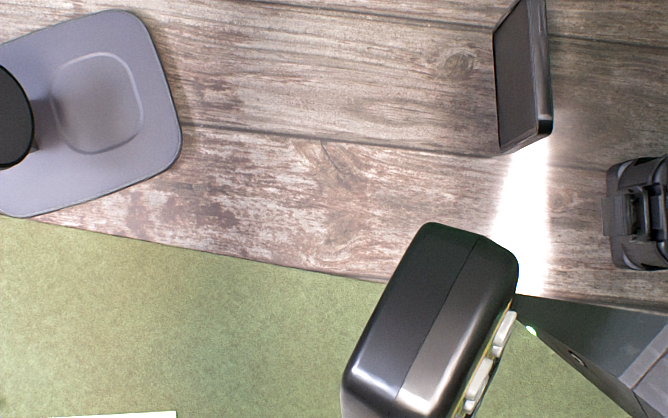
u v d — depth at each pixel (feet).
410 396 1.281
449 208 2.584
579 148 2.589
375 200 2.585
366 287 2.567
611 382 1.414
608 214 2.375
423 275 1.314
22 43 2.557
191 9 2.597
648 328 1.365
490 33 2.597
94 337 2.563
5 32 2.595
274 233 2.582
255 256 2.580
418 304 1.301
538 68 2.109
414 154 2.588
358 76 2.593
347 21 2.597
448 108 2.591
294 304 2.566
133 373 2.561
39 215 2.574
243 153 2.587
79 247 2.569
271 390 2.560
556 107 2.592
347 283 2.568
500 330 1.442
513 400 2.560
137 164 2.549
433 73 2.594
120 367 2.561
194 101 2.591
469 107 2.591
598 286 2.580
